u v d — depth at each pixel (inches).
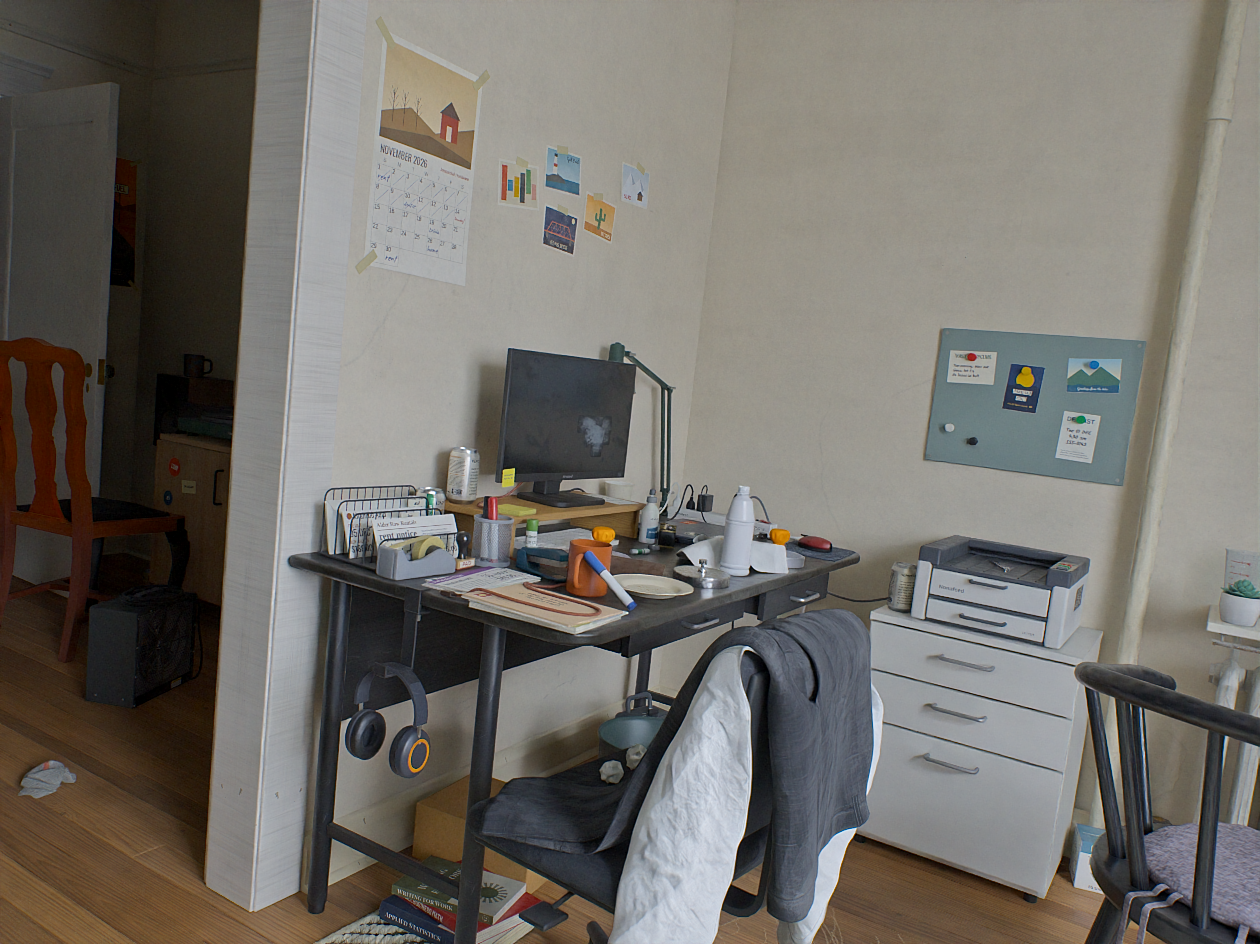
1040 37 103.51
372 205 77.47
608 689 120.13
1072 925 89.48
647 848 52.96
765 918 84.96
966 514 109.22
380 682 80.81
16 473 165.87
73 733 107.24
